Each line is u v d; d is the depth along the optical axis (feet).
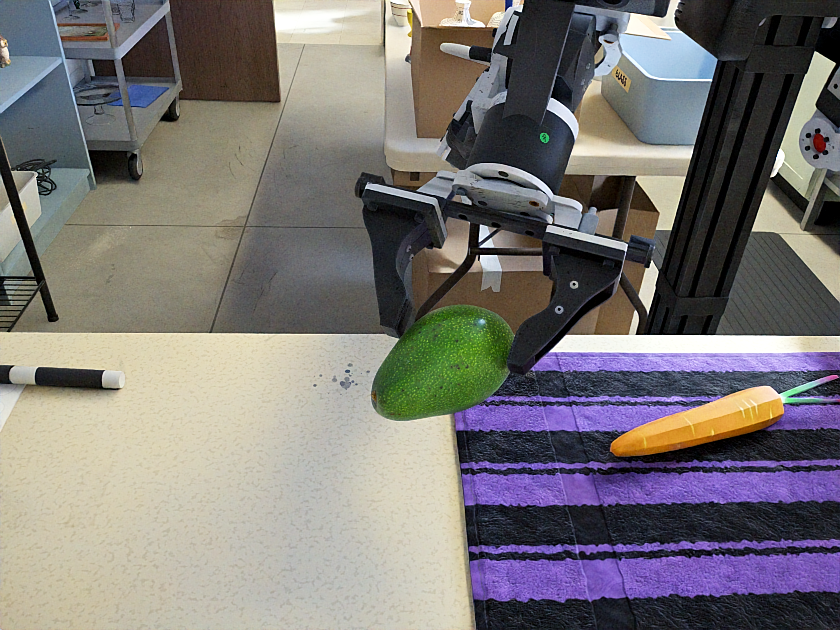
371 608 1.274
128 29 8.997
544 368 1.810
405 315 1.309
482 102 1.390
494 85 1.414
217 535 1.386
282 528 1.405
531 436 1.615
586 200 6.808
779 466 1.568
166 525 1.400
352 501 1.466
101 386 1.688
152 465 1.522
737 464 1.569
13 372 1.674
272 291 7.243
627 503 1.470
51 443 1.560
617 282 1.261
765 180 2.400
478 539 1.386
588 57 1.375
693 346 1.928
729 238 2.528
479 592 1.293
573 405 1.703
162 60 11.118
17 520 1.394
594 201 6.828
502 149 1.295
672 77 5.164
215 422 1.632
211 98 11.482
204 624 1.237
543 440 1.607
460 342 1.234
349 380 1.766
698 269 2.635
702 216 2.468
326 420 1.651
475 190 1.312
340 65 13.268
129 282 7.278
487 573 1.326
